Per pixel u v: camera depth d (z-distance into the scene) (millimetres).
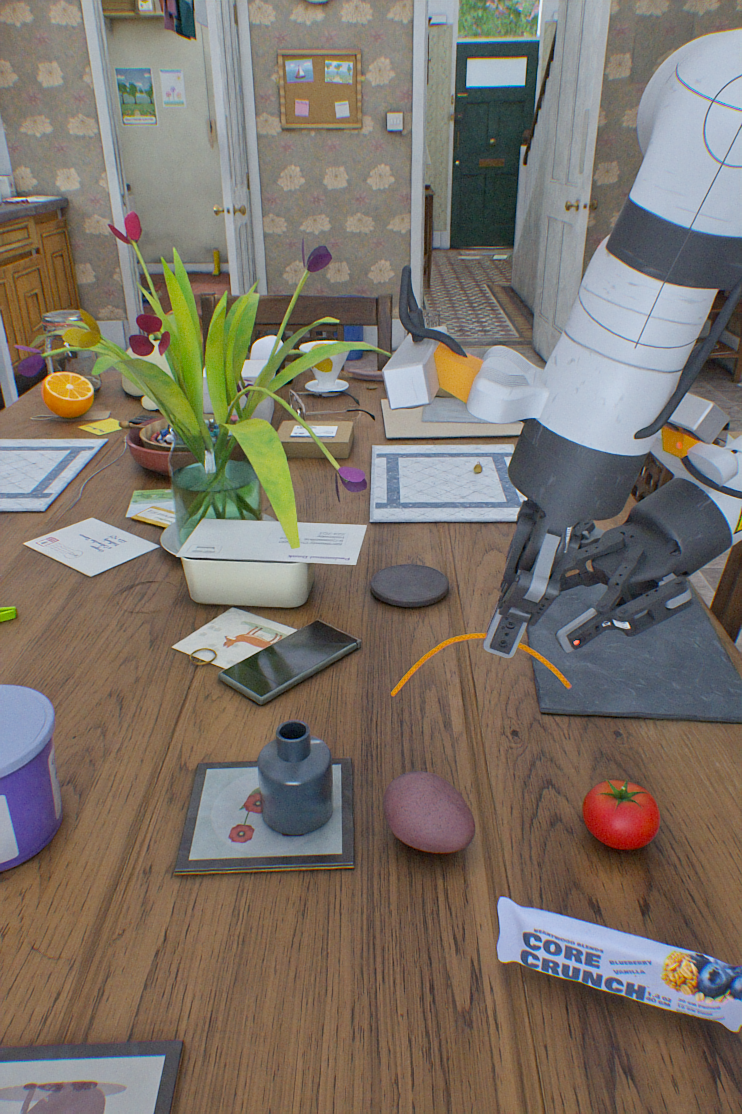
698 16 4620
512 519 1252
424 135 4930
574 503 491
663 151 394
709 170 391
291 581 1009
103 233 5164
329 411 1641
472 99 9243
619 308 441
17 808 655
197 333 1108
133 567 1139
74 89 4824
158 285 7394
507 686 886
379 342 2169
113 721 842
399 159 4949
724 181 393
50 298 4855
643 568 689
